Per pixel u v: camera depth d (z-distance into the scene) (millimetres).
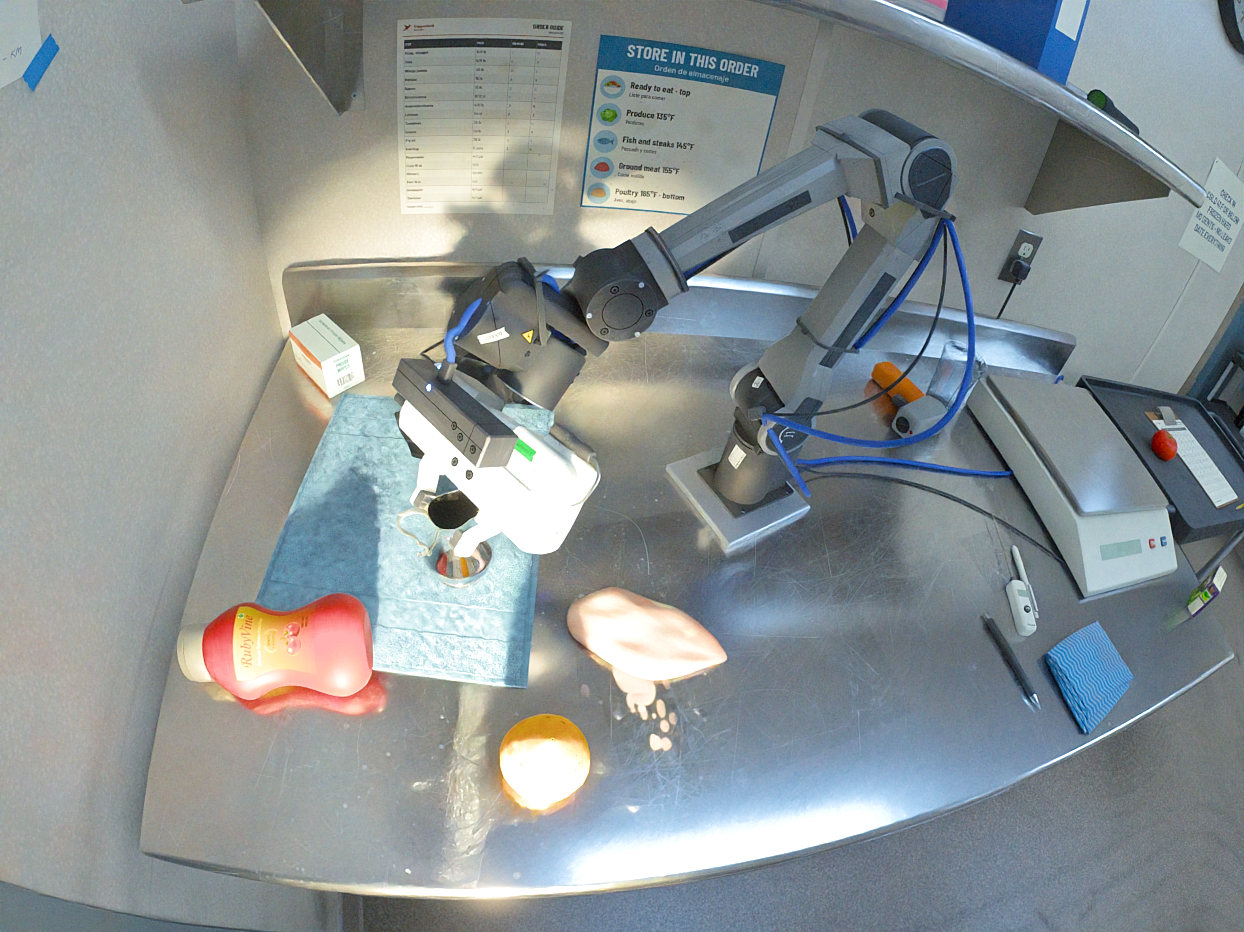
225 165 577
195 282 556
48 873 221
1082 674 535
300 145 645
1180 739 1346
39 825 233
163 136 423
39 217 271
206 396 611
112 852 314
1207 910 828
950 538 682
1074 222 825
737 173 762
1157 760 1299
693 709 501
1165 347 1086
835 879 1123
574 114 680
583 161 732
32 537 298
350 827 387
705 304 873
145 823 336
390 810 403
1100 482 696
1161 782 1236
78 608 351
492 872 383
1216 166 674
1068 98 401
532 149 709
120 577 423
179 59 404
